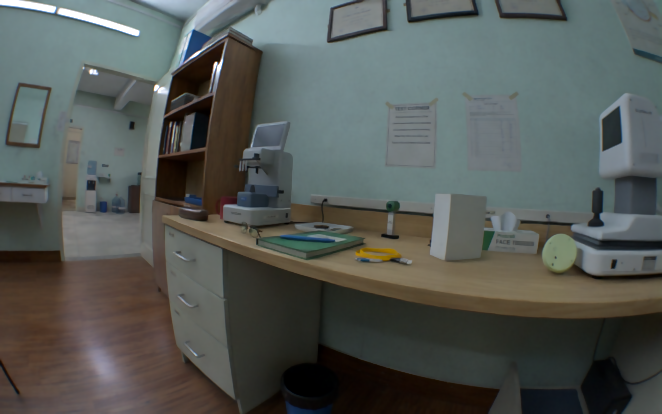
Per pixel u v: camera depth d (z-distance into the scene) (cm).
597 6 44.9
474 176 83.3
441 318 85.8
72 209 412.6
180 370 84.7
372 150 105.5
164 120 164.1
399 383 89.9
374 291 41.6
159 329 113.1
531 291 31.0
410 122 97.0
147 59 219.6
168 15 225.9
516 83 73.8
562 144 64.7
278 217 96.3
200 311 74.8
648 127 23.5
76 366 52.5
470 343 78.1
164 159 167.7
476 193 82.7
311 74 124.9
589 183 58.2
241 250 60.3
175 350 98.9
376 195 103.7
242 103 138.0
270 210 91.8
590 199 57.8
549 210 65.3
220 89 123.6
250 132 147.6
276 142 98.1
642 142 25.2
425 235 88.6
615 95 48.8
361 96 109.1
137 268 196.5
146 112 566.3
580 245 36.5
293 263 51.2
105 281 147.9
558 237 38.2
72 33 127.8
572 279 32.4
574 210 61.5
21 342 36.3
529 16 66.1
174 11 221.0
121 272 176.0
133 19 188.2
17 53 73.0
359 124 109.2
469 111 84.3
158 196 165.0
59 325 70.4
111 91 432.5
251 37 157.1
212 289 70.0
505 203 76.7
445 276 42.7
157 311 132.6
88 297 114.3
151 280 178.9
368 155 106.4
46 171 134.7
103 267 172.8
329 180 116.0
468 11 80.5
